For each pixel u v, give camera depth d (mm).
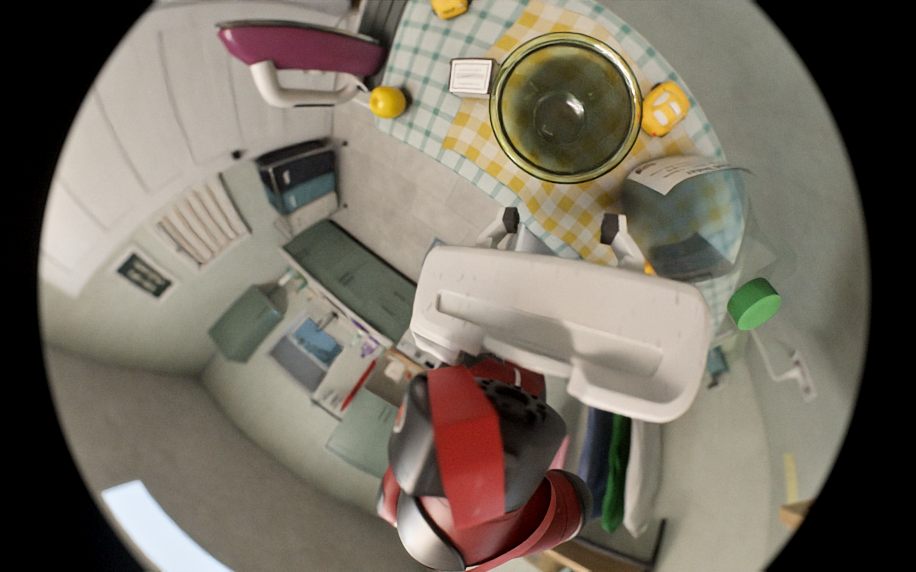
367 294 1862
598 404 51
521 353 73
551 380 1387
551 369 67
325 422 1425
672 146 94
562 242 304
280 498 527
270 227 1256
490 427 56
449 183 1149
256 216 1024
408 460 55
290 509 495
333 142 1166
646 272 216
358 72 158
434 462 52
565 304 80
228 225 764
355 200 1656
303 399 1422
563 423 75
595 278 74
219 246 756
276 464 852
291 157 832
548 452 55
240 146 476
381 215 1672
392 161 1165
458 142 251
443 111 215
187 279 531
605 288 70
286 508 477
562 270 84
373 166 1256
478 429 56
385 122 257
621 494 256
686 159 74
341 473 1189
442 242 1598
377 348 1980
